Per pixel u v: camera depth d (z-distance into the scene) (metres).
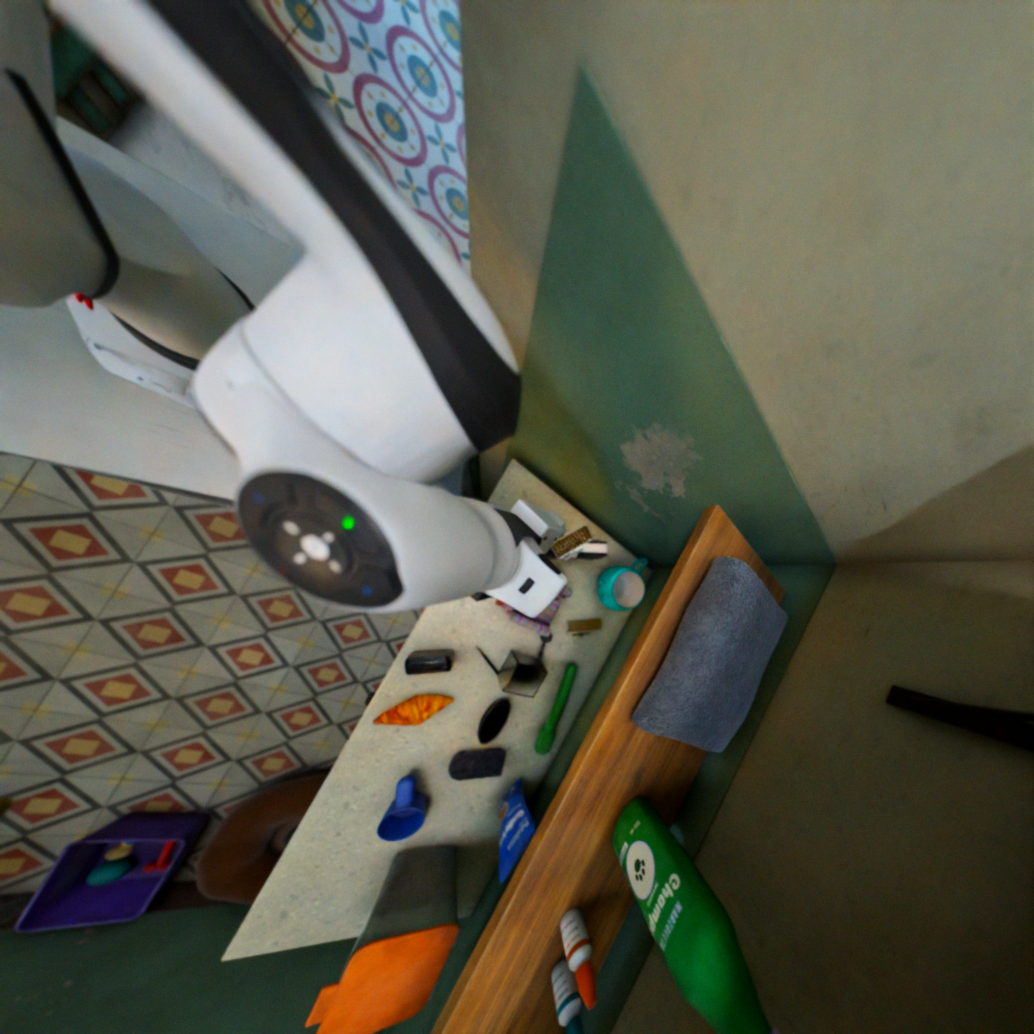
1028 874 0.193
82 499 0.701
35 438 0.331
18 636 0.697
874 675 0.308
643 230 0.179
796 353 0.200
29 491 0.665
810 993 0.244
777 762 0.344
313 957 0.930
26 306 0.180
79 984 0.707
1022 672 0.232
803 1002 0.245
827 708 0.329
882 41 0.103
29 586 0.690
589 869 0.336
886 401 0.201
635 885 0.286
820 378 0.207
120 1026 0.685
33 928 0.734
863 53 0.107
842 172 0.130
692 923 0.229
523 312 0.275
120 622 0.769
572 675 0.713
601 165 0.163
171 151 0.664
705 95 0.129
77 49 0.530
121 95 0.595
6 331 0.310
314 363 0.127
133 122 0.634
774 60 0.115
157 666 0.817
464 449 0.178
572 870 0.321
